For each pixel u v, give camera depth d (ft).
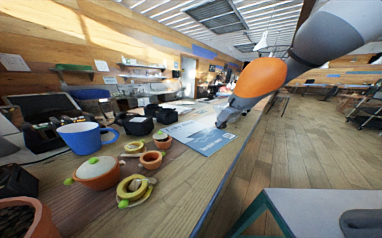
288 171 4.617
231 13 8.627
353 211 0.954
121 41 8.648
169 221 0.620
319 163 5.089
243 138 1.496
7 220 0.405
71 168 0.964
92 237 0.553
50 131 1.369
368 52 21.017
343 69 24.128
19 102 5.153
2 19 4.997
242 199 3.516
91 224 0.602
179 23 10.559
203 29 11.763
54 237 0.452
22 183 0.679
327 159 5.354
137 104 9.771
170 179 0.876
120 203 0.612
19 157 1.083
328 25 0.697
